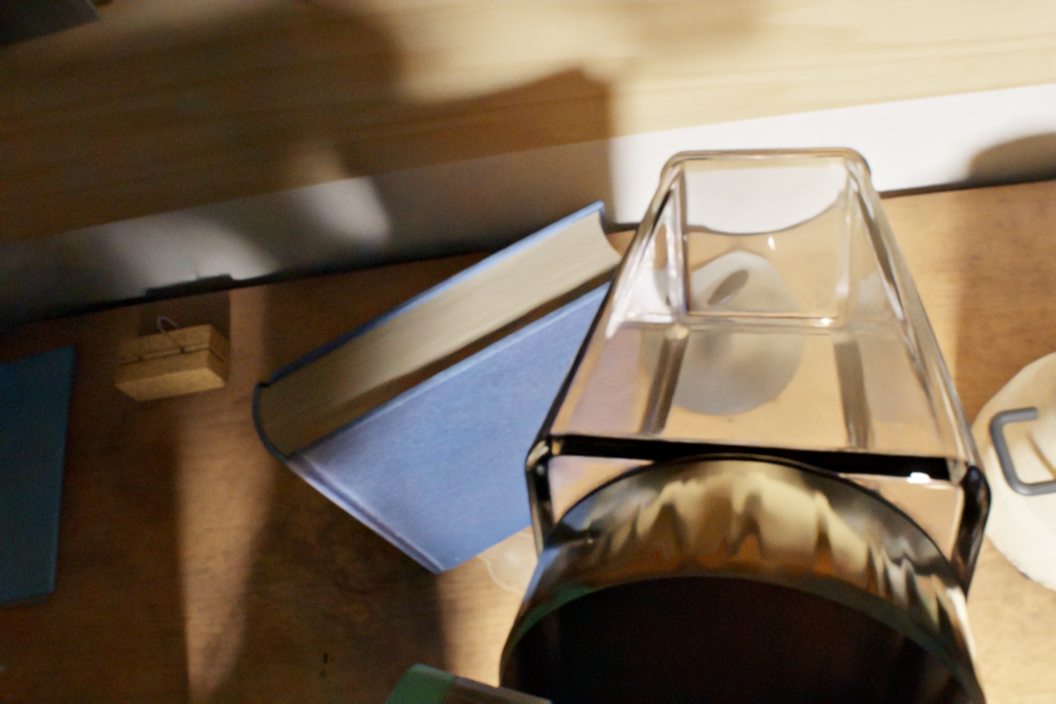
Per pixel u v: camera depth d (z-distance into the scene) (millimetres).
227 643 486
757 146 518
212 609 497
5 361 622
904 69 420
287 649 478
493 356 285
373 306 584
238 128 435
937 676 77
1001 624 417
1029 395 391
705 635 78
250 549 512
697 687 75
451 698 69
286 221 562
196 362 547
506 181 538
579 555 94
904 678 75
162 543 524
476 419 322
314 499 521
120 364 558
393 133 449
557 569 96
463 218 574
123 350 563
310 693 464
